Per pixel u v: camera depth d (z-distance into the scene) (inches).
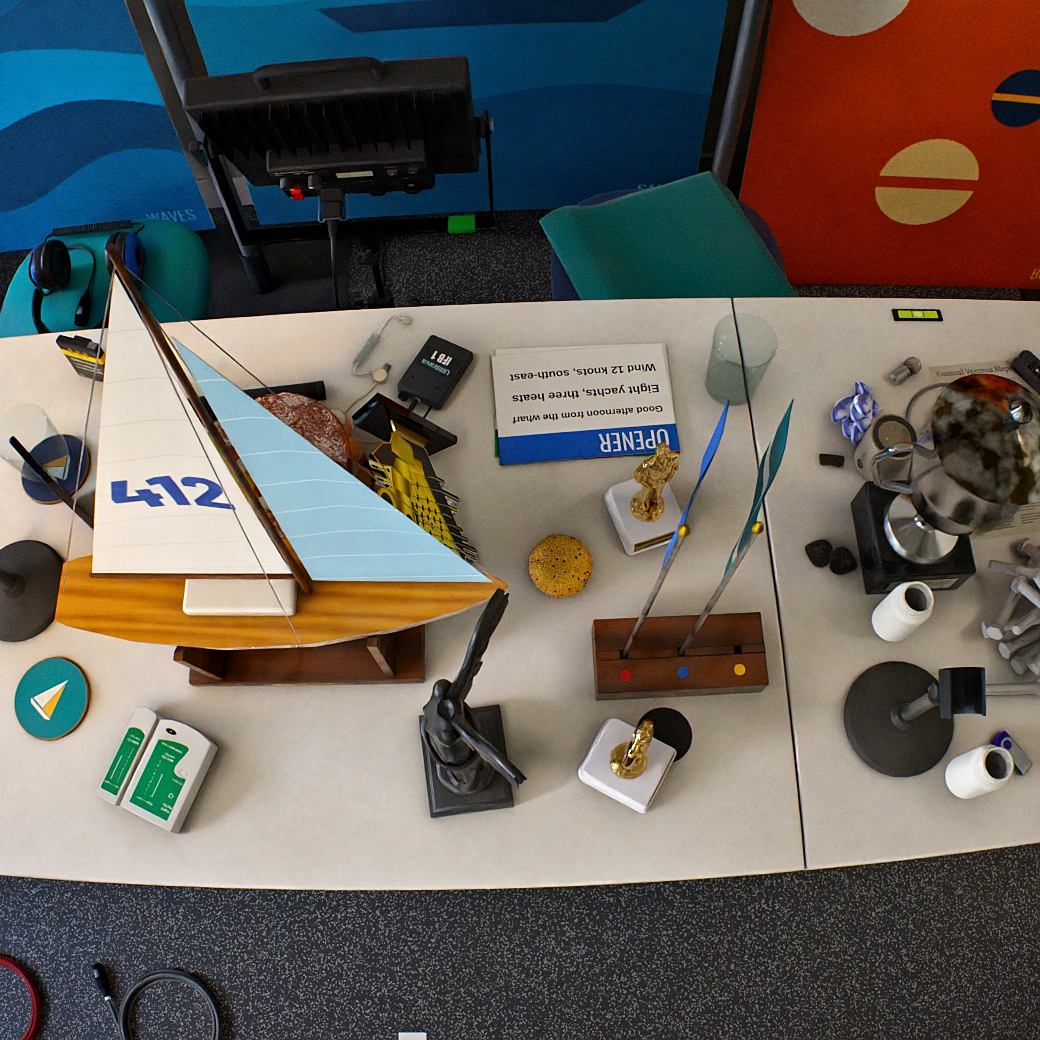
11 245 76.18
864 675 39.50
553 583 40.97
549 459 44.08
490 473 44.07
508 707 39.83
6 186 69.63
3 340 47.96
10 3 54.04
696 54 61.82
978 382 32.95
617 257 57.86
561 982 62.12
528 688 40.13
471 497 43.62
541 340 46.84
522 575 42.11
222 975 62.49
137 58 59.74
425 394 44.88
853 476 43.63
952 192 74.31
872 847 37.05
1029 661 38.77
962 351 46.27
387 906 64.40
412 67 42.35
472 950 63.12
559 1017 61.17
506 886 37.00
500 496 43.61
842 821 37.53
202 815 38.21
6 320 58.51
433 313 47.63
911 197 74.96
